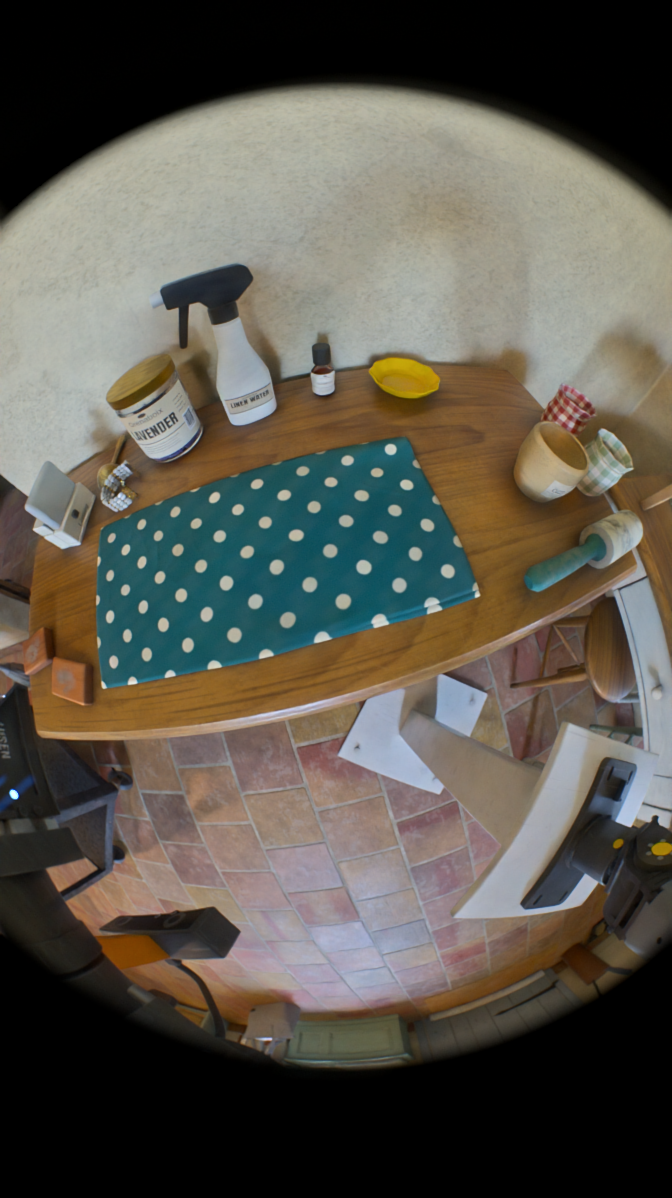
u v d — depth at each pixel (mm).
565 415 260
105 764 778
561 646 943
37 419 207
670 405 340
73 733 192
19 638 796
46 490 197
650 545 273
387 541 258
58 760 595
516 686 860
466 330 317
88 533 272
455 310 280
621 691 467
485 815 259
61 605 240
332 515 267
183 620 235
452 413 322
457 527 265
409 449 289
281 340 296
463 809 756
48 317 98
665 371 291
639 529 214
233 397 268
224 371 236
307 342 309
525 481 261
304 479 281
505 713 874
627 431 570
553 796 153
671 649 228
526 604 239
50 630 226
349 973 385
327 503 272
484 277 216
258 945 470
